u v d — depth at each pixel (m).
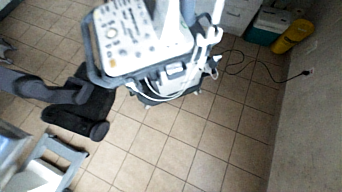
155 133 1.205
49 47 1.576
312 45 1.075
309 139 0.811
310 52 1.085
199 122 1.219
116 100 1.324
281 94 1.216
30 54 1.555
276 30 1.236
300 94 1.015
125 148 1.174
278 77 1.328
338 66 0.815
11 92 0.640
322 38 1.022
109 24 0.616
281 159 0.950
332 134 0.703
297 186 0.771
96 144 1.196
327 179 0.648
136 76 0.566
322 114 0.794
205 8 1.369
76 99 0.990
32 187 0.890
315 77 0.944
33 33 1.658
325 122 0.760
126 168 1.123
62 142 1.150
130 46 0.564
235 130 1.183
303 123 0.893
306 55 1.116
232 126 1.195
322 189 0.651
